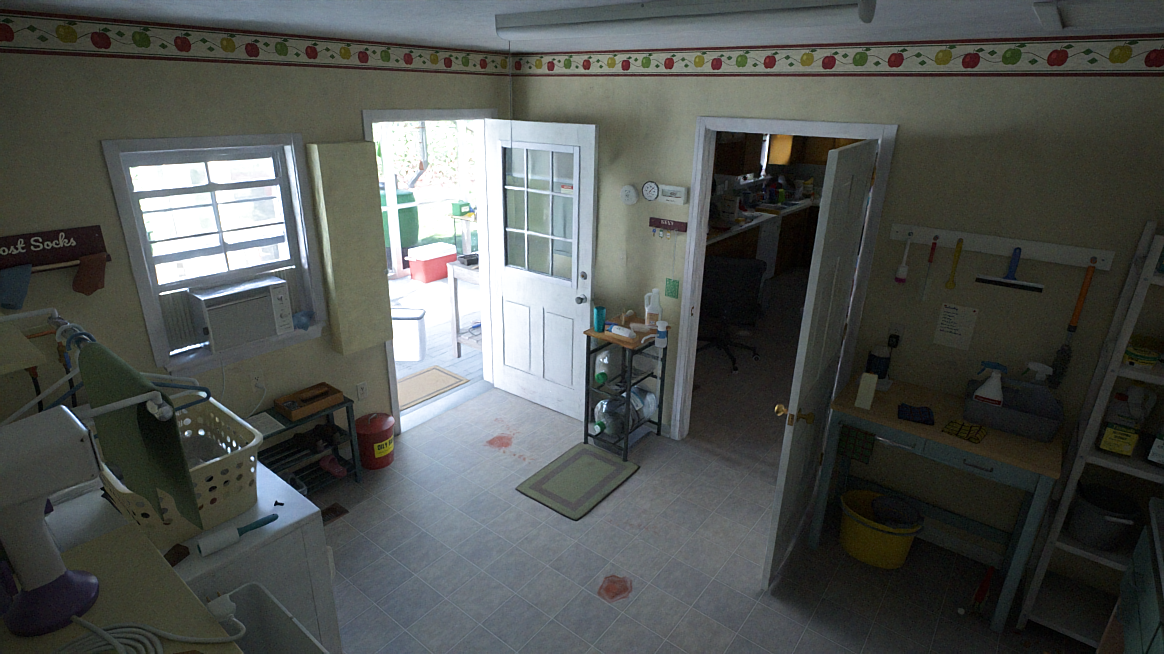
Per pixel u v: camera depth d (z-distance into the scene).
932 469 3.137
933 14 1.890
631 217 3.897
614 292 4.145
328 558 2.219
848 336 3.216
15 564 0.716
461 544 3.140
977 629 2.697
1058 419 2.593
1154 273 2.149
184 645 0.716
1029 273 2.663
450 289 5.120
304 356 3.459
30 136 2.338
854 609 2.790
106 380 1.042
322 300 3.454
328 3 1.918
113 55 2.479
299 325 3.381
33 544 0.717
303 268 3.387
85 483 2.098
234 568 1.799
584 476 3.708
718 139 6.228
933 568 3.043
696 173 3.519
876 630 2.682
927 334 2.985
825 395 3.181
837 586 2.919
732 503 3.498
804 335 2.421
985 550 3.067
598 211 4.050
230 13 2.235
